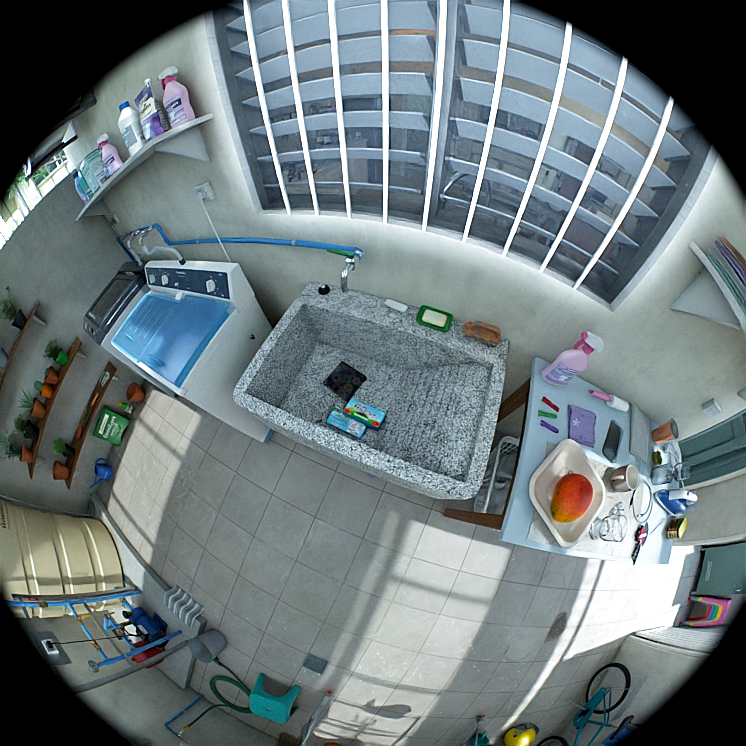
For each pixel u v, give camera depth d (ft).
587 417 2.055
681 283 0.773
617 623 2.392
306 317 2.983
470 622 3.233
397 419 2.890
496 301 2.173
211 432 4.864
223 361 2.809
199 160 1.337
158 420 4.988
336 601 3.531
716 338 0.703
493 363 2.408
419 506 4.250
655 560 1.278
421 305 2.685
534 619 3.060
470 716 1.985
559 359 1.992
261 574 3.697
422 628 3.256
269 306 3.930
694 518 2.048
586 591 3.101
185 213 2.238
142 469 4.444
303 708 2.248
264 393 2.701
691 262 0.573
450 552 3.872
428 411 2.606
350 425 2.983
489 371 2.479
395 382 3.266
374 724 2.063
